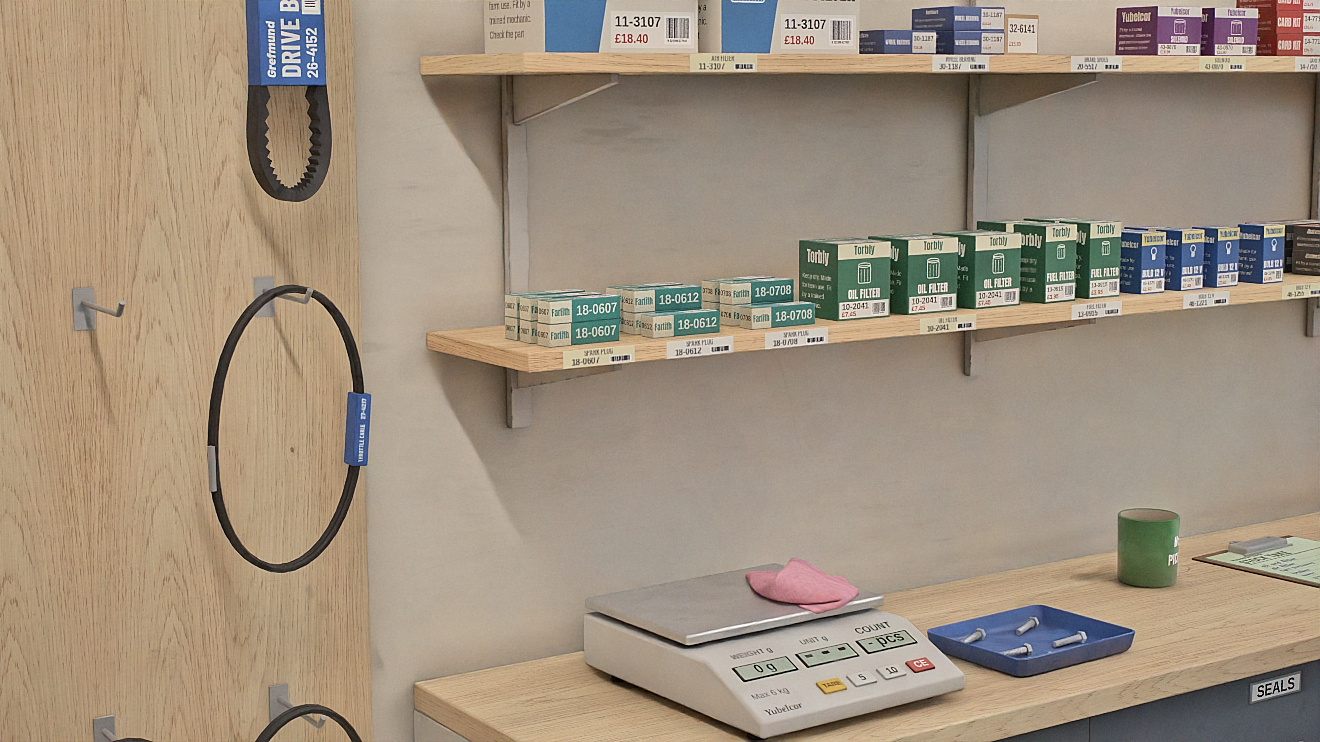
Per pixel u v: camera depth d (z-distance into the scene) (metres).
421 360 2.192
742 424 2.448
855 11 2.196
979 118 2.587
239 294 2.041
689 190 2.364
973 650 2.272
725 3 2.098
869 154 2.511
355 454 2.033
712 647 2.099
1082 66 2.365
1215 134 2.863
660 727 2.064
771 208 2.435
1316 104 2.971
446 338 2.133
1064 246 2.415
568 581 2.333
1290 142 2.956
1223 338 2.923
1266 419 2.998
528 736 2.039
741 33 2.114
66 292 1.941
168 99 1.976
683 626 2.115
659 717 2.097
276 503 2.090
